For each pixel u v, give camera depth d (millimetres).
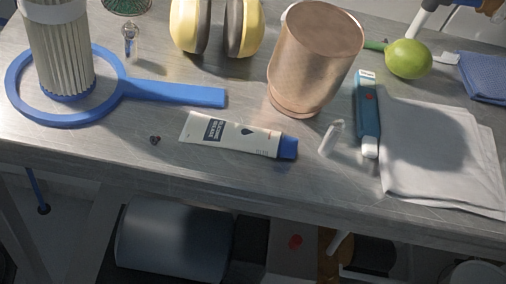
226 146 499
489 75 682
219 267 991
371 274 1217
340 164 529
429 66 618
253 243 1011
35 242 1285
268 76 539
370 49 680
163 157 484
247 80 584
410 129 583
